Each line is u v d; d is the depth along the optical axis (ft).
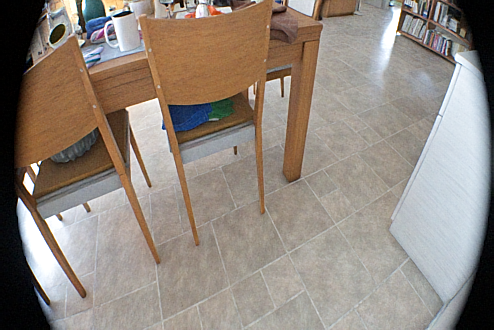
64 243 3.615
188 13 3.409
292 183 4.577
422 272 3.234
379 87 7.427
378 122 6.016
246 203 4.250
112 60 2.271
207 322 2.924
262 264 3.468
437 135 2.657
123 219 4.007
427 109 6.546
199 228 3.900
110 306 2.991
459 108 2.301
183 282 3.281
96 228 3.860
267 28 2.435
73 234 3.750
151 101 6.876
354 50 9.824
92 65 2.220
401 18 11.665
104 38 2.704
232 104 3.520
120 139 3.013
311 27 2.982
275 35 2.754
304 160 5.025
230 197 4.348
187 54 2.115
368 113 6.314
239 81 2.561
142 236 3.784
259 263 3.479
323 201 4.263
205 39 2.088
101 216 4.038
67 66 1.695
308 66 3.308
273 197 4.339
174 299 3.114
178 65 2.158
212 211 4.135
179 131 3.110
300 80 3.388
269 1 2.262
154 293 3.158
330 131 5.740
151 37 1.943
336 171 4.787
